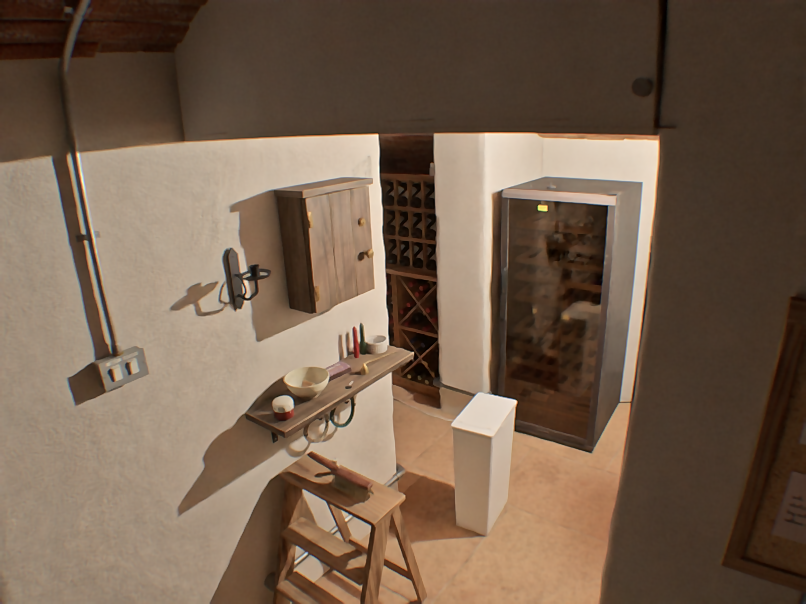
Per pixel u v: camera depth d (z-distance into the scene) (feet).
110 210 3.978
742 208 2.107
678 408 2.534
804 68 1.812
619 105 2.283
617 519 2.933
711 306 2.308
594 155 9.992
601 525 7.682
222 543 5.466
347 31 3.045
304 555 6.503
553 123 2.493
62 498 3.969
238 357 5.294
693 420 2.502
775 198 2.015
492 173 9.000
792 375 2.085
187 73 4.101
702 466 2.537
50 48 3.282
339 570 5.395
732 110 2.019
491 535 7.644
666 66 2.138
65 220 3.699
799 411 2.124
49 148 3.506
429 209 10.364
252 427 5.592
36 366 3.682
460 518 7.765
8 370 3.513
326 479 5.751
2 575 3.592
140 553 4.649
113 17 3.387
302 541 5.788
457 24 2.624
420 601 6.534
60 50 3.356
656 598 2.909
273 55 3.464
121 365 4.127
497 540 7.539
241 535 5.678
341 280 5.700
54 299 3.727
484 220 9.125
